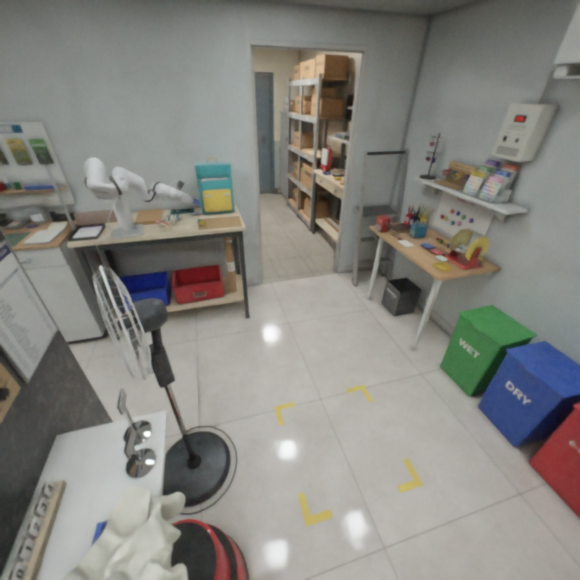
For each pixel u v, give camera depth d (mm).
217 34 1924
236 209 2459
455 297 2363
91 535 638
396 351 2317
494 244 1970
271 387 2019
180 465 1547
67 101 1902
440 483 1529
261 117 5204
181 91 2036
